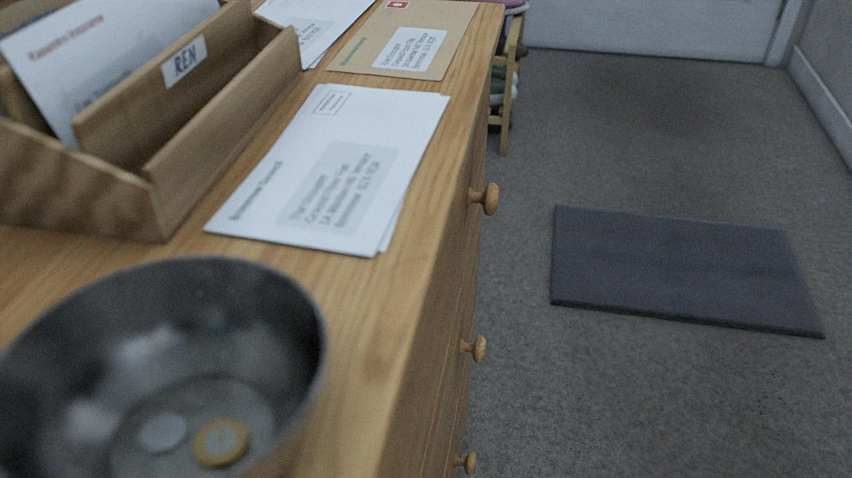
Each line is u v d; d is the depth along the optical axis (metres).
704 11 2.531
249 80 0.475
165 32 0.470
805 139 2.129
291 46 0.547
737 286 1.543
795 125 2.206
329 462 0.273
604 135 2.145
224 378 0.305
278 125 0.510
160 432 0.279
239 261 0.293
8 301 0.350
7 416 0.240
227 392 0.298
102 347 0.289
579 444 1.206
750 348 1.397
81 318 0.279
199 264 0.296
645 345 1.403
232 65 0.522
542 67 2.586
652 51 2.662
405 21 0.694
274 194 0.427
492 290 1.541
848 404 1.281
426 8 0.728
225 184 0.443
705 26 2.564
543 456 1.185
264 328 0.303
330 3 0.735
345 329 0.335
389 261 0.378
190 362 0.305
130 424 0.284
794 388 1.312
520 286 1.552
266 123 0.513
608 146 2.087
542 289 1.544
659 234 1.699
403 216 0.414
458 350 0.781
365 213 0.411
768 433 1.226
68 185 0.374
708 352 1.388
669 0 2.530
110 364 0.291
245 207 0.416
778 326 1.431
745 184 1.912
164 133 0.437
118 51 0.423
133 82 0.397
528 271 1.596
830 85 2.205
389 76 0.583
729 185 1.907
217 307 0.306
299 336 0.289
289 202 0.420
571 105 2.319
